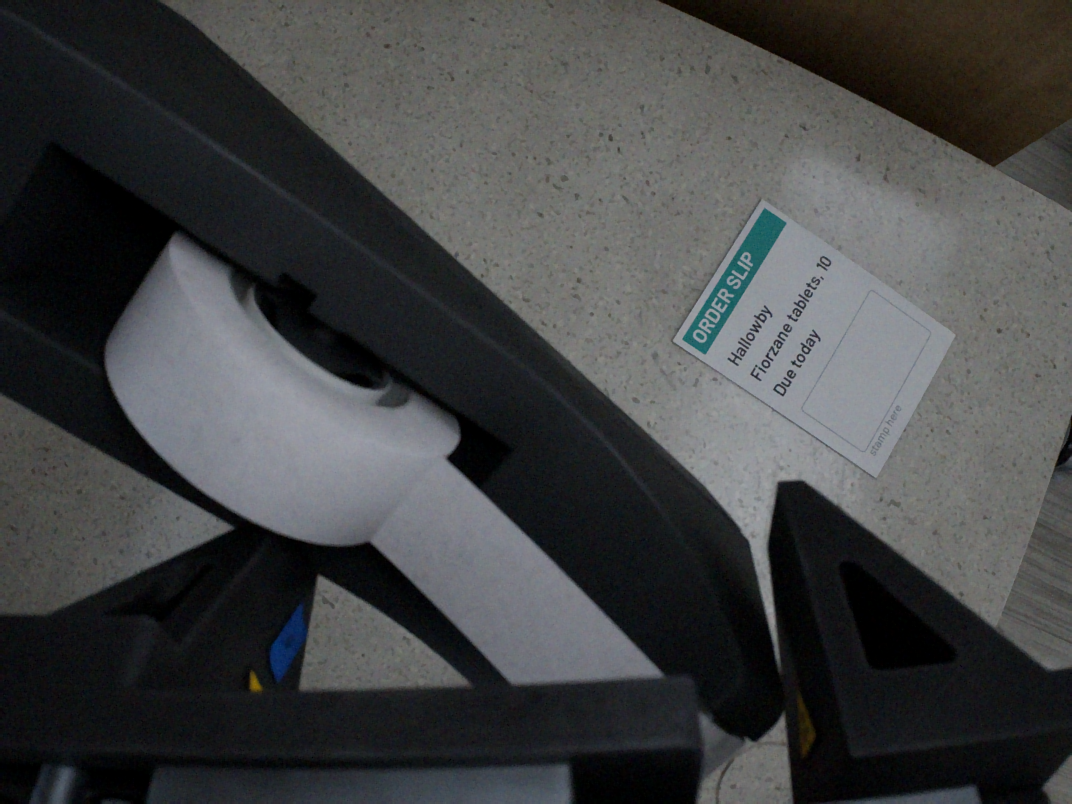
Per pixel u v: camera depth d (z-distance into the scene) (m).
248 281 0.137
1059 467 1.196
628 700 0.075
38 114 0.103
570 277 0.494
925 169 0.512
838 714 0.098
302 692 0.078
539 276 0.493
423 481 0.129
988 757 0.095
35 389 0.121
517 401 0.136
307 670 0.467
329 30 0.499
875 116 0.513
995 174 0.515
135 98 0.105
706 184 0.503
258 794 0.073
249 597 0.112
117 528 0.468
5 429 0.469
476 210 0.494
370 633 0.471
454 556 0.129
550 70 0.504
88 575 0.465
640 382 0.491
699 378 0.493
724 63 0.511
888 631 0.113
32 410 0.122
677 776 0.076
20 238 0.115
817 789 0.109
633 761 0.073
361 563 0.145
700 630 0.125
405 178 0.494
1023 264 0.511
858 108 0.513
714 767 0.121
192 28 0.140
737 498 0.488
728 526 0.149
